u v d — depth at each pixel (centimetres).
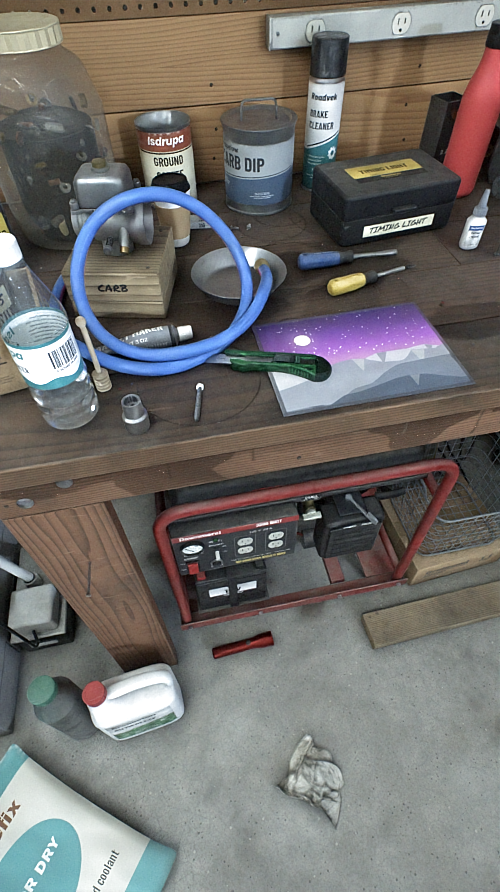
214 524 99.1
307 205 95.7
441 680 127.8
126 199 61.4
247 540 104.0
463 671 129.1
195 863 106.0
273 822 110.0
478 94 82.8
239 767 116.6
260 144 83.8
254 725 122.0
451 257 82.3
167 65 87.1
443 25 88.7
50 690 98.5
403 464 90.1
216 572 114.9
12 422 60.2
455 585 144.1
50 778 110.9
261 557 112.2
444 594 138.5
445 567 139.8
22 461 56.2
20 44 66.3
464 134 87.3
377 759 117.1
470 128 86.2
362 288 77.1
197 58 87.2
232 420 59.6
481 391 62.0
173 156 88.3
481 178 101.4
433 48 93.4
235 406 61.1
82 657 133.3
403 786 113.7
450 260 81.7
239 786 114.3
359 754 117.8
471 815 110.2
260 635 132.5
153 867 101.9
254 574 115.5
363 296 75.8
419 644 133.6
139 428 57.7
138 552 153.0
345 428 62.0
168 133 85.4
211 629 137.3
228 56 87.9
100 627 101.1
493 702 124.4
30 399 62.7
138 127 86.0
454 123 89.1
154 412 60.8
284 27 84.2
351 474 88.8
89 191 62.9
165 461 59.8
